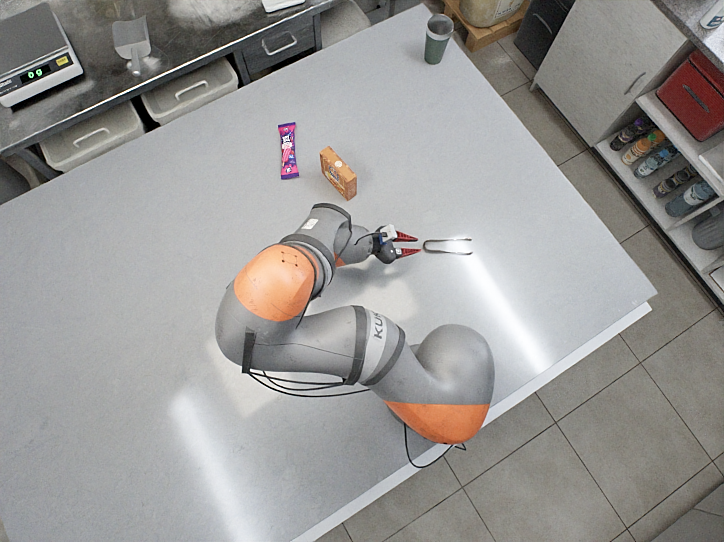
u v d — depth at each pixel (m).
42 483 1.210
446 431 0.877
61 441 1.242
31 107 1.538
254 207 1.460
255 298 0.736
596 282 1.409
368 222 1.452
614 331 1.367
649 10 1.776
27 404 1.269
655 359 2.206
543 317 1.373
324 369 0.825
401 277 1.401
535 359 1.335
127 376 1.298
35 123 1.520
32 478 1.213
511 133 1.560
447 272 1.409
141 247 1.413
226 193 1.472
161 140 1.525
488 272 1.411
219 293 1.375
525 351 1.342
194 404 1.279
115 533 1.179
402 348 0.846
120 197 1.461
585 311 1.381
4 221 1.429
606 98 2.177
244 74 1.854
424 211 1.467
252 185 1.483
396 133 1.550
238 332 0.759
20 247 1.405
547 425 2.107
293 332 0.812
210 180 1.485
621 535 1.974
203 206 1.457
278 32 1.762
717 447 2.089
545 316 1.374
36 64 1.517
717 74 1.793
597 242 1.448
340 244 1.128
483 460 2.057
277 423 1.269
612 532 1.977
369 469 1.239
